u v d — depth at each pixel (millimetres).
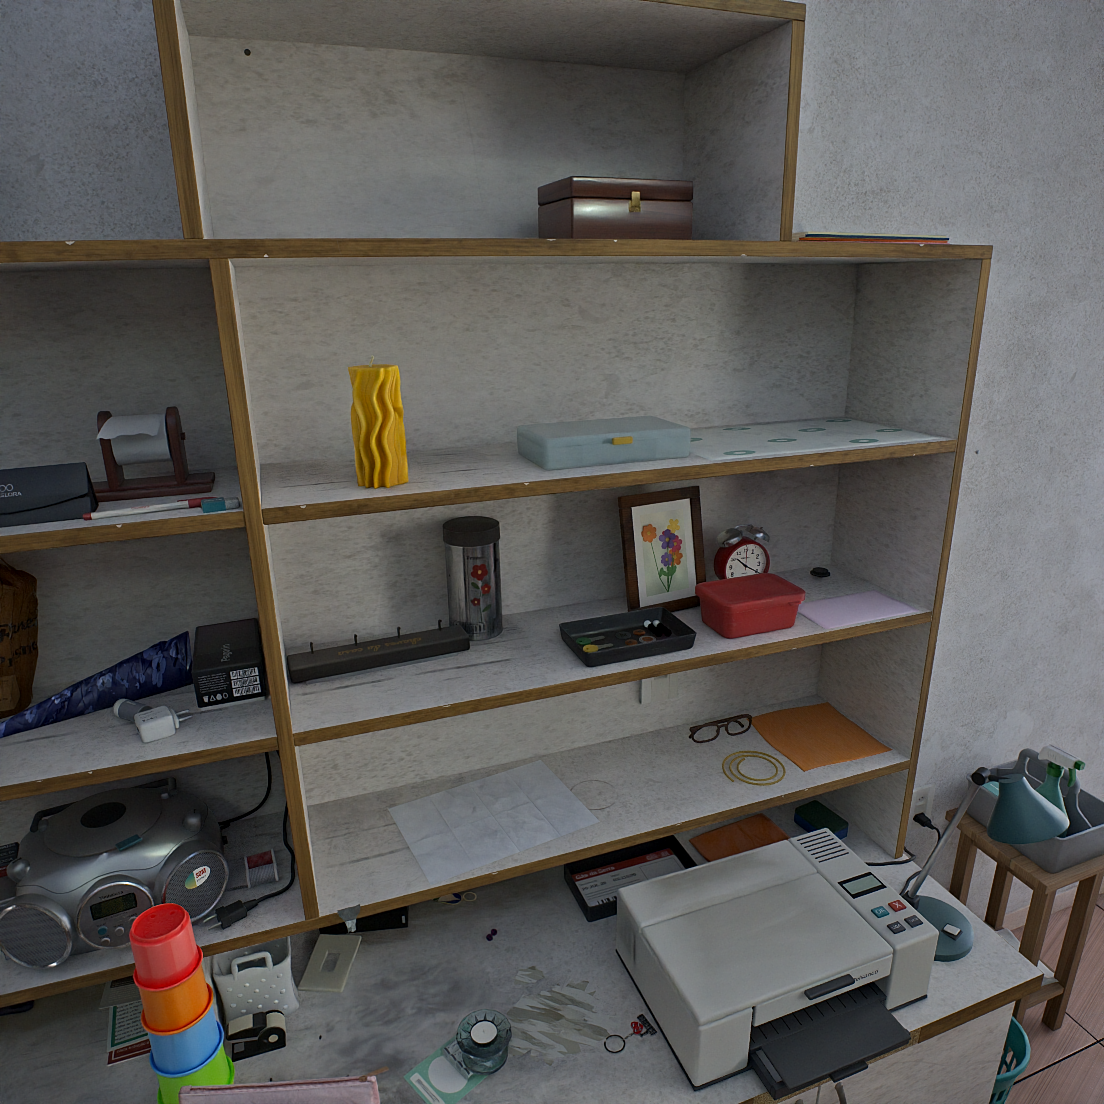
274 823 1303
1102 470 1825
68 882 1001
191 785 1267
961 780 1975
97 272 1019
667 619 1307
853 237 1130
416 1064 1128
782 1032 1117
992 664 1886
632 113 1200
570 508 1359
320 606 1256
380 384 967
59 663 1142
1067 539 1851
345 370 1164
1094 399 1747
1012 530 1774
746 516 1493
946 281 1240
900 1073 1224
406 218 1132
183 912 968
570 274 1240
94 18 945
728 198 1145
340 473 1089
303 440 1173
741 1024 1067
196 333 1081
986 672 1886
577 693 1476
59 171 979
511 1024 1190
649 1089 1086
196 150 866
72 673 1153
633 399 1341
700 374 1371
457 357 1216
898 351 1356
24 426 1040
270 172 1055
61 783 926
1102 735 2143
